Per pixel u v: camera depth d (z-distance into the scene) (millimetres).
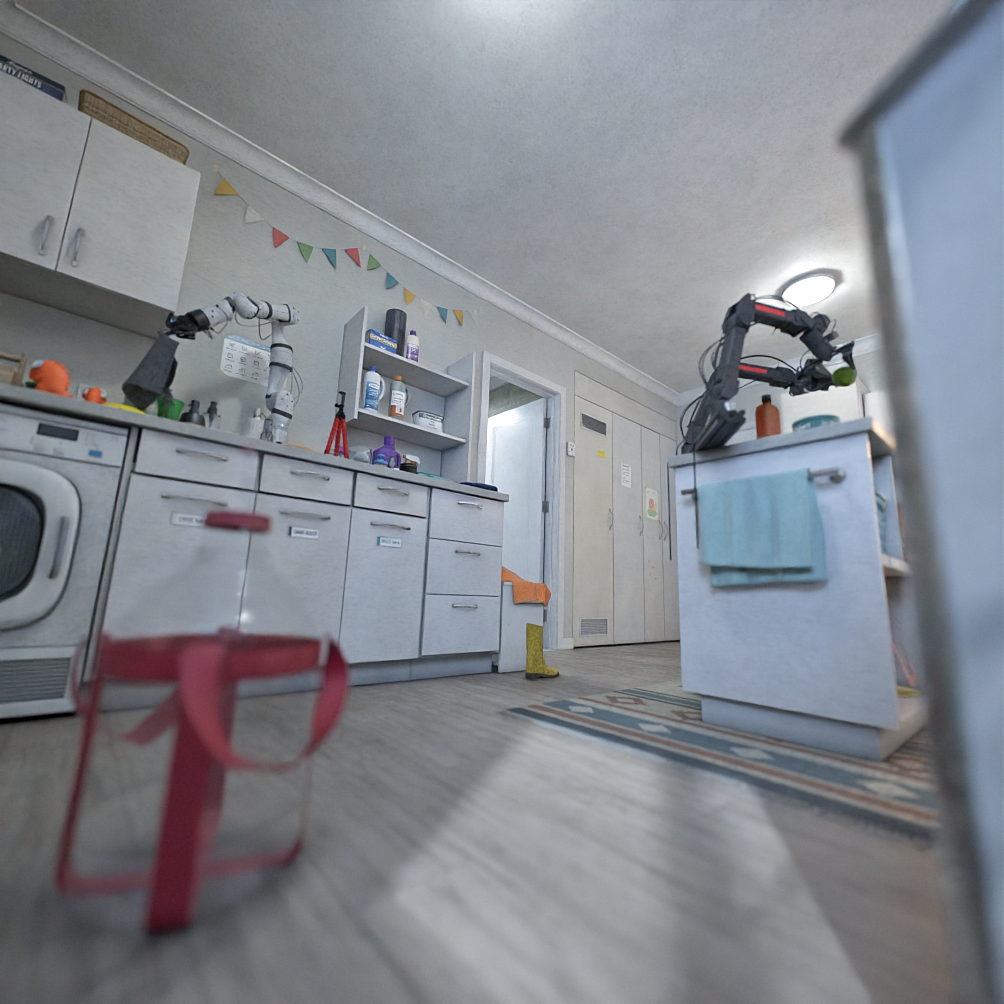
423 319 3096
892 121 448
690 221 2802
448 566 2240
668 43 1911
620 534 4263
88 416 1445
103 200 1776
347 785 964
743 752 1261
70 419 1421
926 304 406
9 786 901
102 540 1440
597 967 514
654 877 685
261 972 491
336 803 882
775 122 2208
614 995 479
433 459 3018
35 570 1308
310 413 2529
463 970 503
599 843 774
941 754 364
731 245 2977
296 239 2591
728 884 675
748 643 1476
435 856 718
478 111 2209
